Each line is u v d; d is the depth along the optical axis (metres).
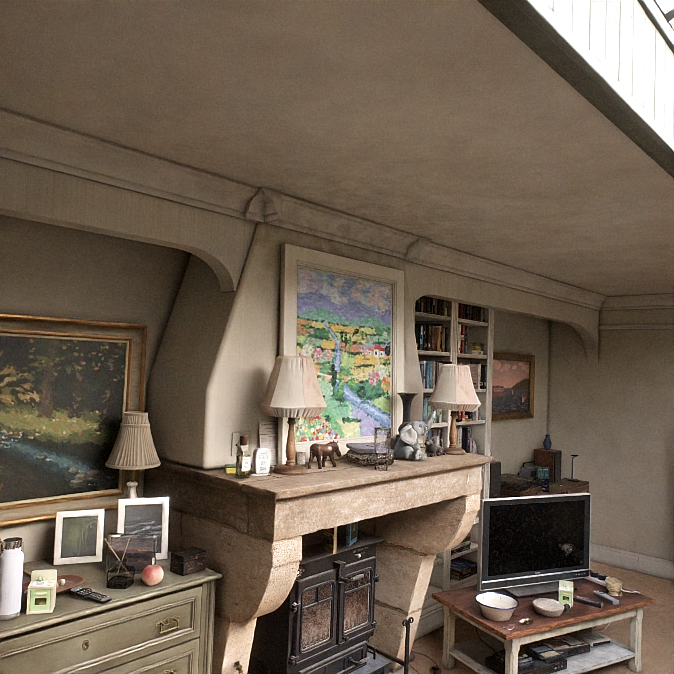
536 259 4.330
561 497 4.114
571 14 1.452
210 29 1.498
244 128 2.123
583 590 4.030
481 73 1.665
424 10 1.384
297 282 3.106
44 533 2.754
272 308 3.013
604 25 1.611
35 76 1.789
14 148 2.143
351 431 3.358
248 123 2.077
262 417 2.965
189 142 2.280
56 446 2.774
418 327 4.347
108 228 2.425
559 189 2.678
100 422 2.926
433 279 4.092
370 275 3.505
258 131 2.145
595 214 3.067
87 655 2.188
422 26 1.449
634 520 5.956
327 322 3.255
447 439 4.565
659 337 5.899
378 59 1.612
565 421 6.481
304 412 2.680
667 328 5.847
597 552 6.158
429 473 3.159
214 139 2.239
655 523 5.827
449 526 3.527
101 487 2.929
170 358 3.045
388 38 1.507
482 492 4.961
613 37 1.664
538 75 1.664
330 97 1.851
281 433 2.965
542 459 6.155
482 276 4.535
